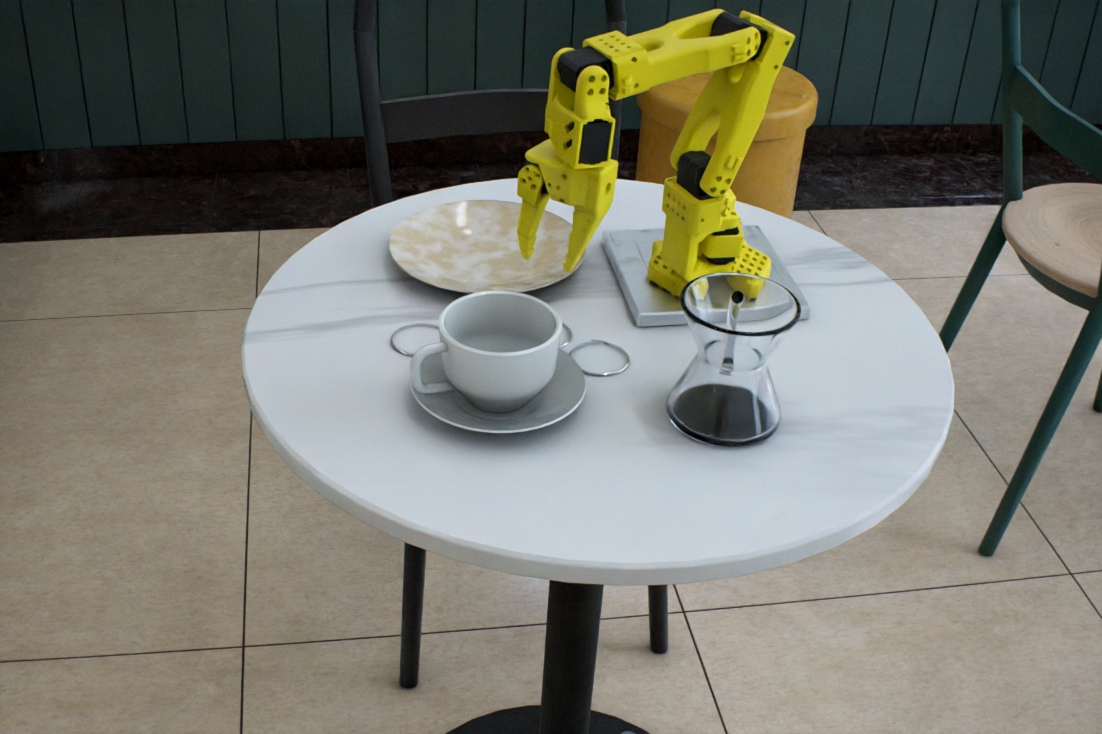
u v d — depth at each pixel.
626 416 0.970
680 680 1.697
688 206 1.024
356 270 1.144
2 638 1.710
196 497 1.980
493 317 0.988
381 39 2.833
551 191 0.965
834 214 2.889
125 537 1.895
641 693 1.676
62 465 2.033
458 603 1.807
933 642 1.767
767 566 0.856
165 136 2.885
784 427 0.965
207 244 2.669
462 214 1.213
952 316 2.066
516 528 0.858
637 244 1.174
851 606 1.825
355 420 0.954
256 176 2.952
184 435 2.112
